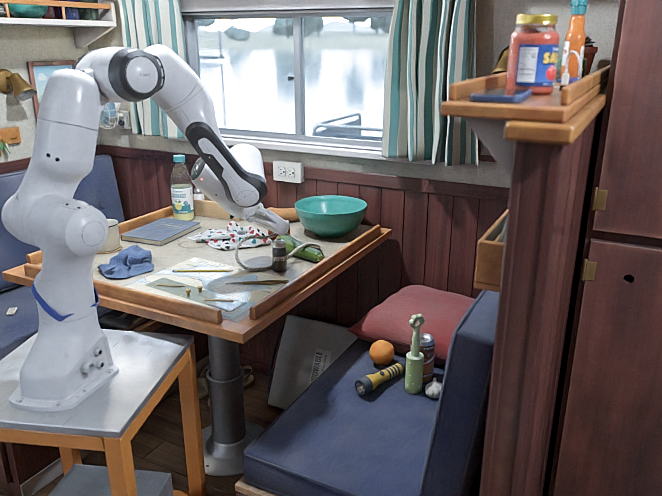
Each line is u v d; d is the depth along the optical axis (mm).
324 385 1618
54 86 1132
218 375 1968
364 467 1332
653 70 1180
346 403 1538
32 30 2260
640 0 1156
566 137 790
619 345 1364
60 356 1190
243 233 1963
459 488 1119
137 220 2071
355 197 2123
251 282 1596
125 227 2026
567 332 1508
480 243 1017
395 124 1883
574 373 1432
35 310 2045
